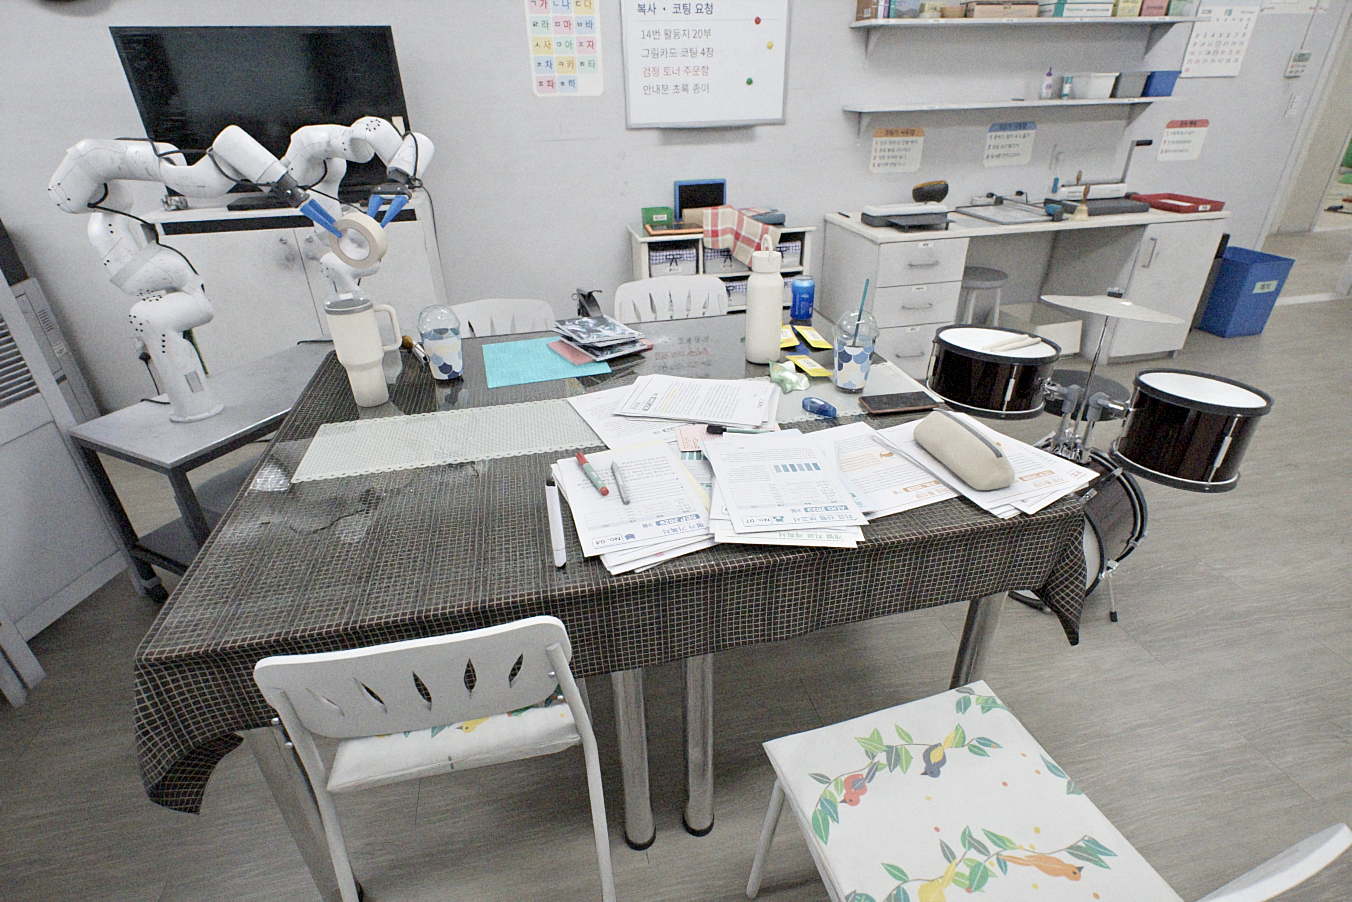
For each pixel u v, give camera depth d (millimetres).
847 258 3233
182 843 1393
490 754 1022
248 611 940
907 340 3156
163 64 2401
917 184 3445
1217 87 3554
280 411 1840
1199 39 3404
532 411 1485
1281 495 2428
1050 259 3769
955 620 1911
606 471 1217
